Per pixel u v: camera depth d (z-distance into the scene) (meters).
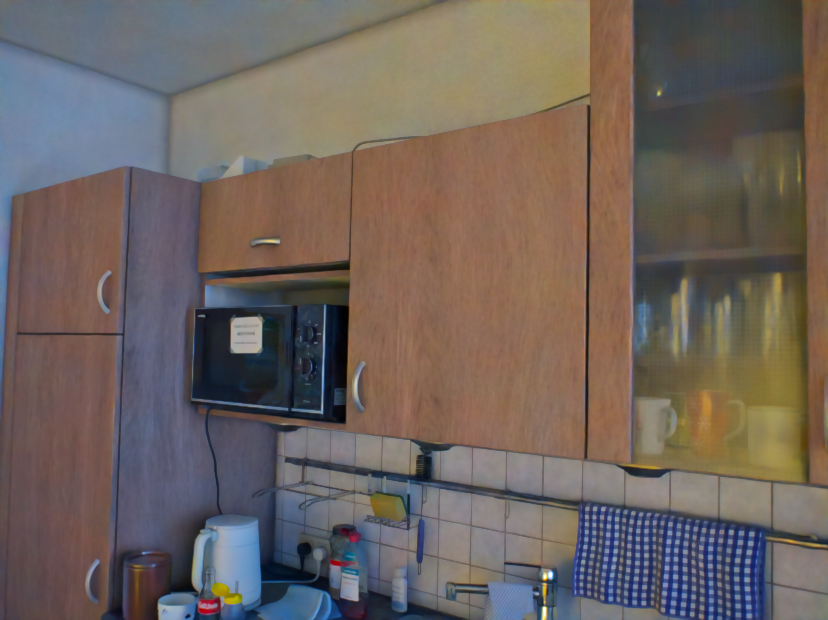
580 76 1.715
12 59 2.311
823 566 1.338
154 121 2.734
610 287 1.286
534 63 1.795
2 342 2.278
